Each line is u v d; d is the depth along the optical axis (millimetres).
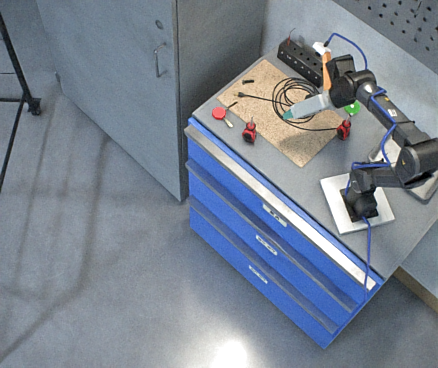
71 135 2617
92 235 2383
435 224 1901
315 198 1563
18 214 2421
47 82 2762
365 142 1654
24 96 2456
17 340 2160
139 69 1841
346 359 2154
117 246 2363
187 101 1850
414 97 1600
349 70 1385
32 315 2211
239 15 1731
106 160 2557
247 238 1950
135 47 1757
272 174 1596
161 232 2397
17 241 2361
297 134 1656
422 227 1526
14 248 2345
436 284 2127
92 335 2182
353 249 1493
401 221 1534
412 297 2277
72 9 1930
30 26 2942
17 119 2396
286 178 1591
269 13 1848
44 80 2768
